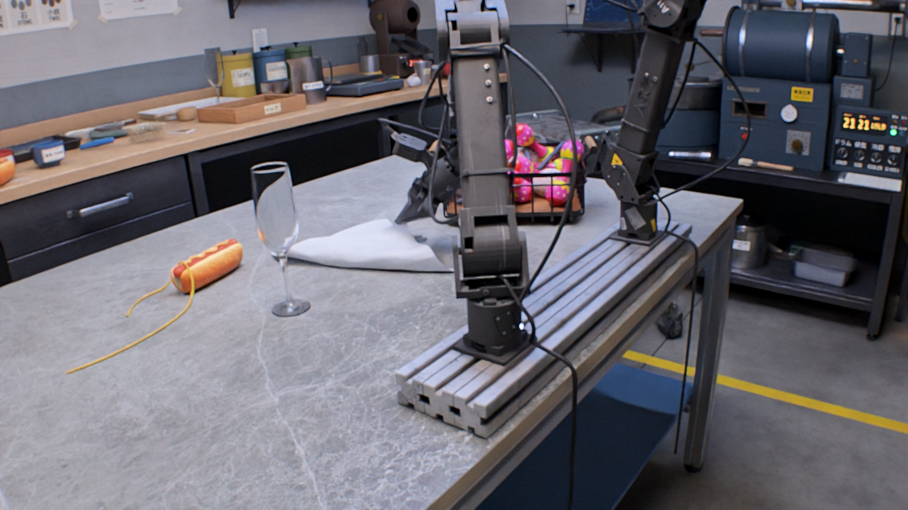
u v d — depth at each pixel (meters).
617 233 1.030
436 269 1.034
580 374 0.764
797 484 1.490
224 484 0.577
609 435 1.382
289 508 0.547
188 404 0.706
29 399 0.714
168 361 0.801
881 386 1.845
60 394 0.726
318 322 0.894
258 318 0.913
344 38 2.827
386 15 2.604
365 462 0.606
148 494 0.561
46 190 1.300
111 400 0.714
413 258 1.033
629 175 0.976
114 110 2.037
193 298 0.989
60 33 1.841
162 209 1.575
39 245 1.320
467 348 0.715
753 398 1.859
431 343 0.825
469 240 0.741
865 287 2.197
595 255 0.973
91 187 1.399
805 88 2.115
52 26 1.813
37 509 0.533
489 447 0.621
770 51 2.178
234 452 0.623
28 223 1.291
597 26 2.957
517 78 3.406
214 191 2.447
